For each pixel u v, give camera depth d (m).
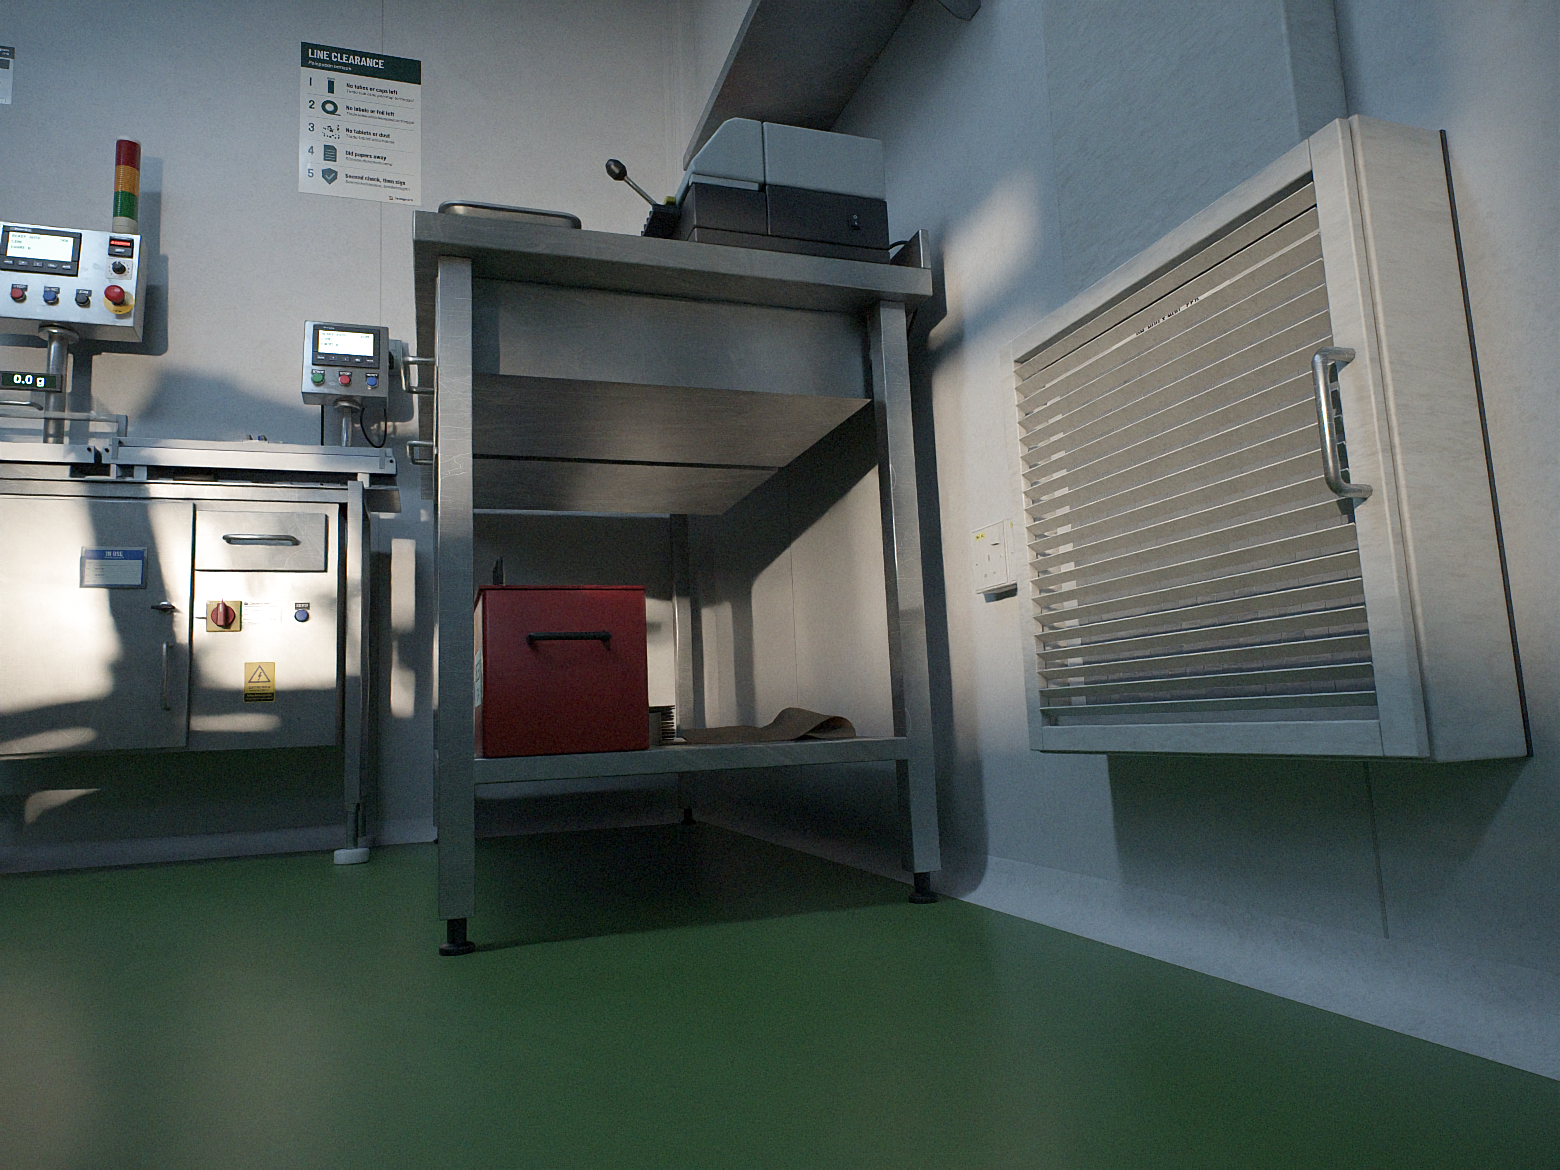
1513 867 0.714
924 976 0.959
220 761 2.344
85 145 2.434
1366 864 0.826
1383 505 0.696
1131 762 1.102
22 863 2.181
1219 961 0.939
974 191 1.420
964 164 1.446
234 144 2.544
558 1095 0.687
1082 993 0.878
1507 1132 0.565
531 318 1.326
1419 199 0.742
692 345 1.394
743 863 1.796
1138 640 0.937
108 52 2.479
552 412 1.467
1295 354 0.767
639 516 2.745
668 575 2.748
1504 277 0.720
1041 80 1.264
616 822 2.589
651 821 2.612
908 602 1.384
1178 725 0.886
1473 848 0.741
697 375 1.390
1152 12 0.983
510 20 2.825
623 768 1.229
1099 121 1.060
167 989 1.040
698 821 2.629
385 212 2.641
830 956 1.058
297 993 1.000
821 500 1.972
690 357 1.390
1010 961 1.003
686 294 1.391
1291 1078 0.659
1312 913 0.876
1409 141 0.748
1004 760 1.345
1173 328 0.904
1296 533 0.812
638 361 1.366
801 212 1.398
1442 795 0.764
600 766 1.220
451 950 1.141
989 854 1.380
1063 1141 0.578
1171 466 0.909
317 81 2.629
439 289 1.239
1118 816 1.122
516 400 1.407
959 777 1.458
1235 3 0.882
